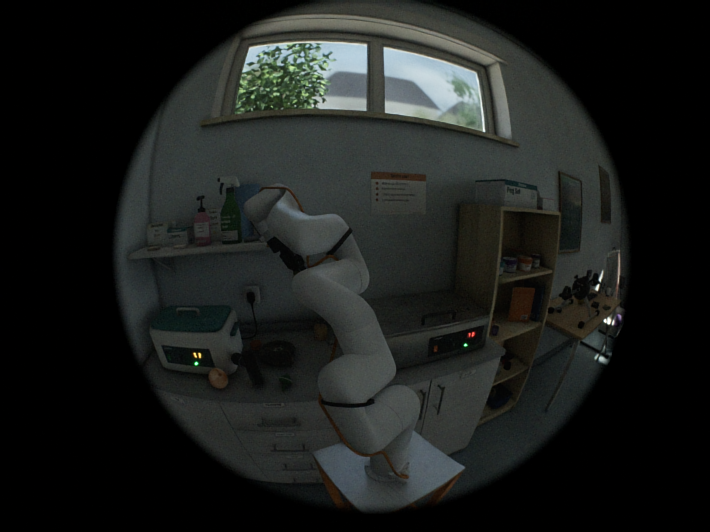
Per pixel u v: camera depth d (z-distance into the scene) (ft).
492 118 5.004
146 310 2.695
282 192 2.248
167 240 2.767
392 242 4.279
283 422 2.526
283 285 3.905
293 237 1.652
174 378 2.172
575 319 4.553
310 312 4.113
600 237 6.735
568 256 5.970
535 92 4.640
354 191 3.941
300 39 3.539
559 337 6.746
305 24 3.166
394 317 3.286
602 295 5.596
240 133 3.247
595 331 7.408
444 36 3.636
